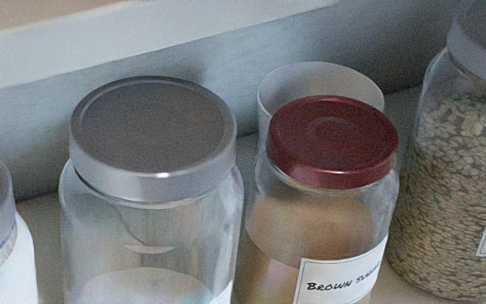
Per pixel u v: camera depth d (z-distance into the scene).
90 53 0.371
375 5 0.799
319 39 0.798
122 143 0.517
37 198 0.777
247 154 0.815
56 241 0.743
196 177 0.505
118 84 0.551
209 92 0.546
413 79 0.880
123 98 0.544
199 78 0.772
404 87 0.882
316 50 0.805
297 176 0.583
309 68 0.740
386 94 0.878
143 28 0.374
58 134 0.750
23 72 0.364
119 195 0.511
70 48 0.366
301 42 0.792
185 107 0.538
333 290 0.630
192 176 0.503
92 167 0.511
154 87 0.551
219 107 0.537
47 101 0.724
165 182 0.501
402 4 0.812
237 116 0.818
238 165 0.805
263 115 0.700
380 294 0.706
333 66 0.736
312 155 0.582
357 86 0.733
